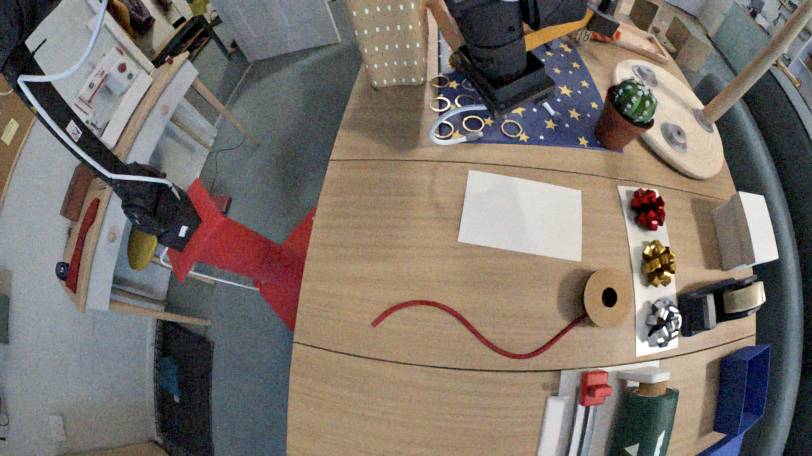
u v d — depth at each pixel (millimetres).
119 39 533
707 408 193
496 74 228
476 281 306
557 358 266
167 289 1154
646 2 1134
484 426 250
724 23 1154
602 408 231
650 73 349
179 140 1193
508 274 305
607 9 167
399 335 295
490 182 343
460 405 262
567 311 283
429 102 400
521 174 344
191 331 1059
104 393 557
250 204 1256
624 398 208
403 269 319
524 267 305
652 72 350
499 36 182
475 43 199
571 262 300
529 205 328
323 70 1547
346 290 317
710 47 1037
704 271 265
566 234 311
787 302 161
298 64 1619
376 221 342
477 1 153
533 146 357
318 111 1411
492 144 363
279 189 1262
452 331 291
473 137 358
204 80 1833
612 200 319
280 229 1187
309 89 1494
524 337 280
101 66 392
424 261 320
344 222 347
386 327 299
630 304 250
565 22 168
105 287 486
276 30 1475
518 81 220
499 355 276
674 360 236
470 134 358
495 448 239
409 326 297
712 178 309
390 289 313
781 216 204
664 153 314
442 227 331
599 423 225
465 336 288
